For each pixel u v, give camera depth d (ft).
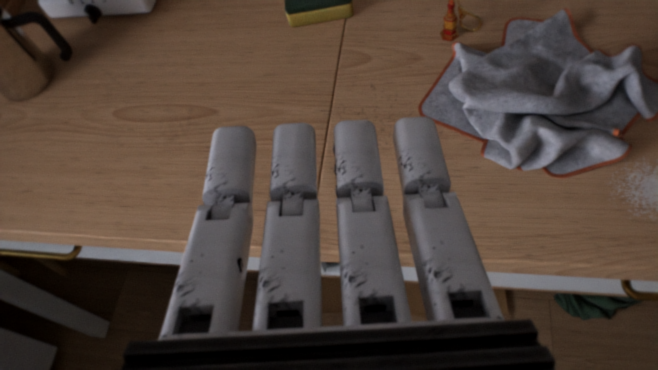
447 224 0.421
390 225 0.426
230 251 0.404
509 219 1.692
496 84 1.837
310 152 0.500
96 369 4.717
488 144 1.822
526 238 1.650
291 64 2.201
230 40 2.338
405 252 1.691
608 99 1.858
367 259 0.391
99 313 5.001
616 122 1.799
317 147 1.959
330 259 1.804
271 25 2.346
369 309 0.392
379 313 0.358
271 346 0.276
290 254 0.398
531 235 1.653
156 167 2.032
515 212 1.701
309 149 0.502
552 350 4.198
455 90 1.857
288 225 0.427
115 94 2.279
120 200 1.978
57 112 2.281
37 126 2.257
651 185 1.672
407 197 0.461
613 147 1.679
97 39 2.496
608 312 4.198
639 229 1.606
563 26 2.009
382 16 2.264
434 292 0.364
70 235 1.937
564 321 4.297
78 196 2.021
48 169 2.118
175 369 0.262
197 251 0.405
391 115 1.981
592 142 1.703
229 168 0.485
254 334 0.303
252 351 0.276
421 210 0.437
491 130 1.794
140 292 5.048
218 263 0.393
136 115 2.193
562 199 1.698
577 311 4.275
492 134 1.764
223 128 0.523
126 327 4.883
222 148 0.503
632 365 4.044
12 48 2.160
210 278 0.380
